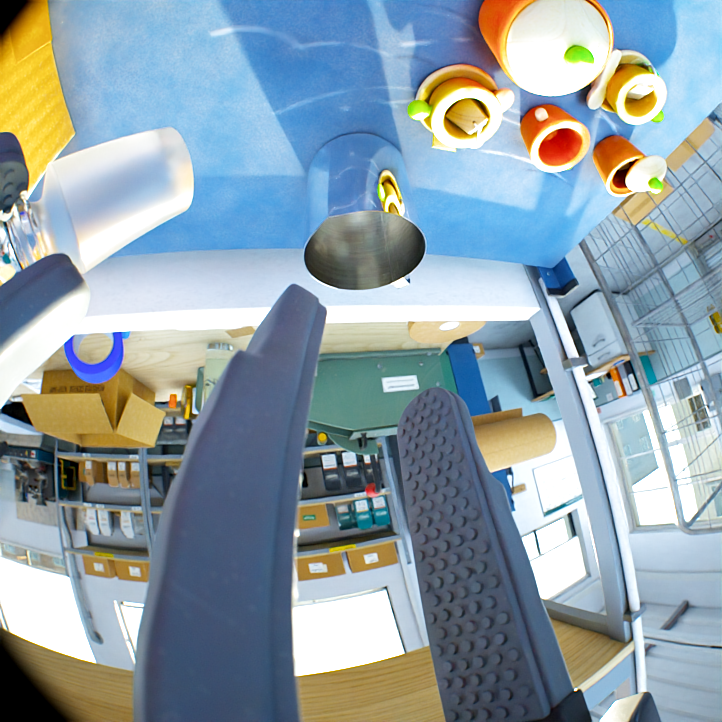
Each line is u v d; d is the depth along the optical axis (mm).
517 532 69
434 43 157
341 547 1958
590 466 387
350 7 120
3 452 219
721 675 842
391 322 652
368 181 188
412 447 94
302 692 263
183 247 260
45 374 389
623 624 287
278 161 218
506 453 961
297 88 165
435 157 257
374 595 2263
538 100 212
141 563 1276
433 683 297
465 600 54
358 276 257
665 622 1891
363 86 179
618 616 299
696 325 2427
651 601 2461
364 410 712
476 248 401
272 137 195
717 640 854
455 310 418
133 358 499
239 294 304
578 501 3397
